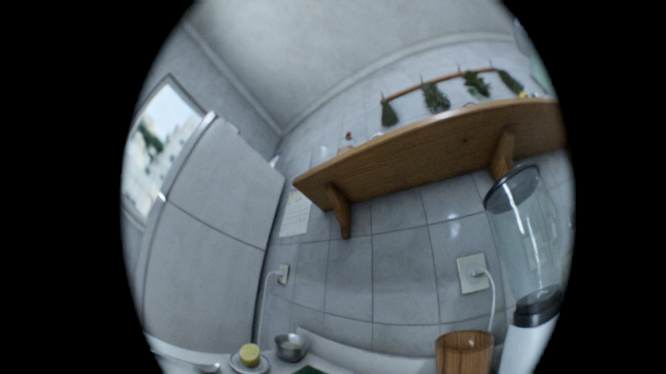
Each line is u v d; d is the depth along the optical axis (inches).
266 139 61.99
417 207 16.18
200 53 22.86
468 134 9.61
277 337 13.04
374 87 37.10
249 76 44.47
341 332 14.57
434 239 13.58
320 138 40.29
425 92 22.47
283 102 57.80
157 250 7.69
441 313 10.24
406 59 36.28
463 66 20.85
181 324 8.36
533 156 7.64
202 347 10.21
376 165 14.64
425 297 11.77
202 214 16.61
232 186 22.94
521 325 2.67
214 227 18.51
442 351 5.79
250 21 25.51
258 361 8.88
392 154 13.18
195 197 15.59
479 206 11.72
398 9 25.89
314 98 57.07
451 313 9.69
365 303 14.78
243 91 48.10
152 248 6.80
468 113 8.13
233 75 41.14
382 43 37.02
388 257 15.71
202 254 15.54
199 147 16.35
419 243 14.38
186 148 13.78
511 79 9.87
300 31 33.75
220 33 23.49
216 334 13.63
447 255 12.15
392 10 26.65
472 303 8.86
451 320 9.41
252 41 32.49
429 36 30.63
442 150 11.80
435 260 12.68
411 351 10.09
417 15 25.82
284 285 23.06
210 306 14.49
